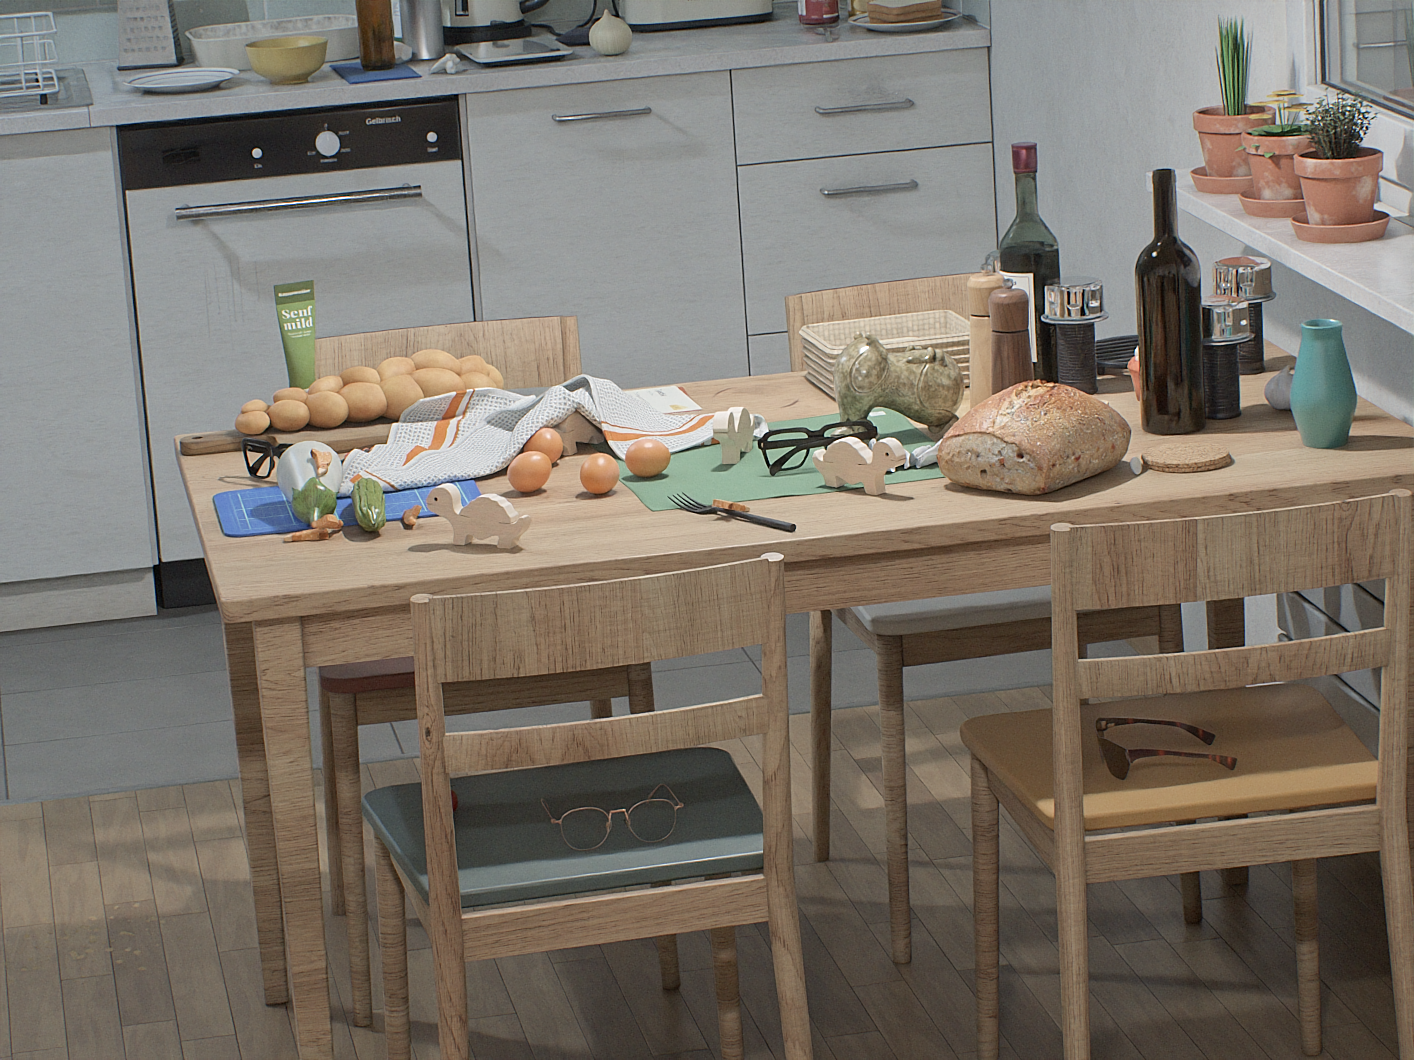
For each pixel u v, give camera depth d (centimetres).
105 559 722.8
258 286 717.6
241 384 720.9
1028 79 706.1
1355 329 550.7
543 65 719.2
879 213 733.7
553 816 460.3
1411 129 521.4
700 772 472.4
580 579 453.4
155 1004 542.9
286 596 447.9
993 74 729.8
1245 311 496.5
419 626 423.0
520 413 513.8
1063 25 680.0
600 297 728.1
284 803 457.0
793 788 614.0
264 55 713.4
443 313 724.5
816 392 527.9
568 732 429.0
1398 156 527.1
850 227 733.3
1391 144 529.2
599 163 722.6
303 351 521.7
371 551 463.6
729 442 491.8
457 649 424.4
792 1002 444.2
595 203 724.1
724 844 447.3
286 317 520.9
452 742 428.2
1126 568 435.1
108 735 663.2
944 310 537.6
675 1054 514.1
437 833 431.1
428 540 466.7
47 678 697.7
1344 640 442.3
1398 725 447.6
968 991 528.7
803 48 722.4
